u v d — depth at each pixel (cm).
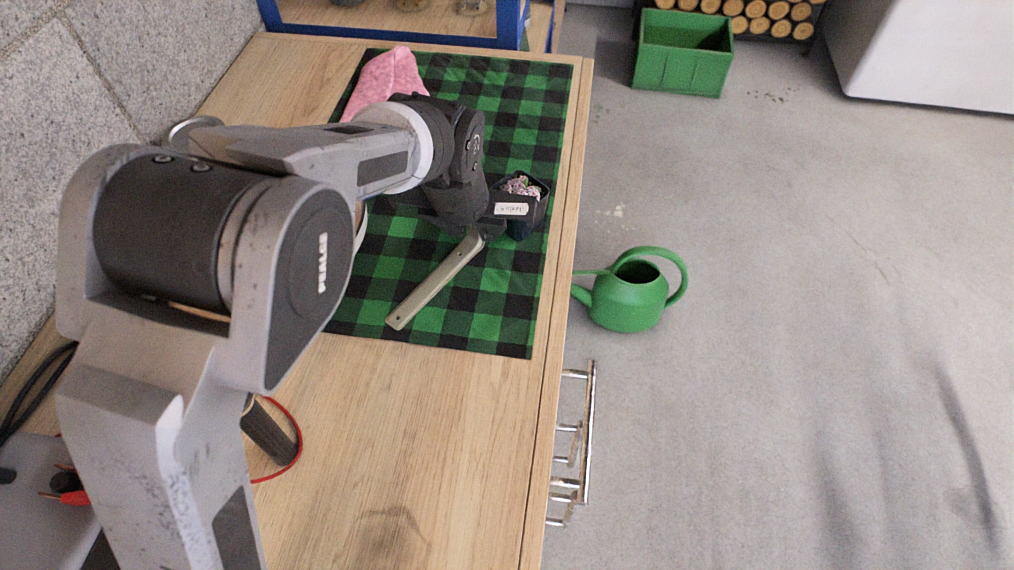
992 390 154.2
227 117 83.4
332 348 60.7
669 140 214.7
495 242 68.9
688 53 216.1
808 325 166.9
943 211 193.3
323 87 87.4
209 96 86.4
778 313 169.4
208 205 19.9
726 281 176.4
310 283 21.5
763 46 251.6
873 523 134.4
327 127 30.4
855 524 134.3
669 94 231.2
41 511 42.7
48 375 58.9
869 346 162.6
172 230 19.9
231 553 24.0
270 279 19.1
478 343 60.8
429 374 58.9
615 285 153.4
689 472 142.1
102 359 20.1
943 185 200.7
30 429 55.4
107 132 68.2
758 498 138.2
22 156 57.6
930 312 169.3
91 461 20.2
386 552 48.9
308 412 56.5
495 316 62.8
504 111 83.5
